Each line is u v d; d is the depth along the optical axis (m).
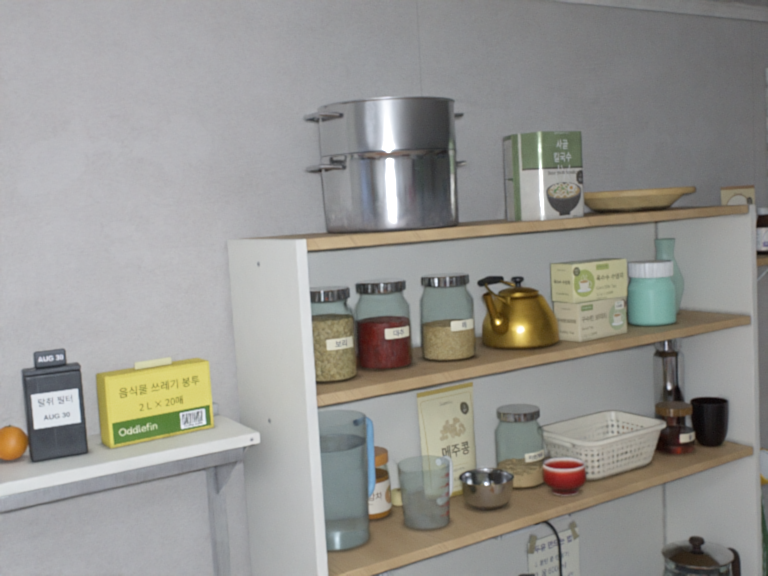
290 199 1.628
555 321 1.688
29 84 1.379
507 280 1.875
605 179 2.055
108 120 1.446
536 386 1.933
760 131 2.353
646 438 1.821
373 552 1.476
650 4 2.091
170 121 1.501
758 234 2.263
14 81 1.367
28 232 1.388
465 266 1.814
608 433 1.960
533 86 1.926
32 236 1.392
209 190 1.544
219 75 1.543
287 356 1.384
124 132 1.461
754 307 1.916
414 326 1.753
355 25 1.683
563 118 1.977
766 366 2.416
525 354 1.606
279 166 1.613
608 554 2.079
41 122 1.391
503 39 1.875
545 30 1.936
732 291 1.951
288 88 1.615
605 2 2.017
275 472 1.467
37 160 1.390
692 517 2.105
